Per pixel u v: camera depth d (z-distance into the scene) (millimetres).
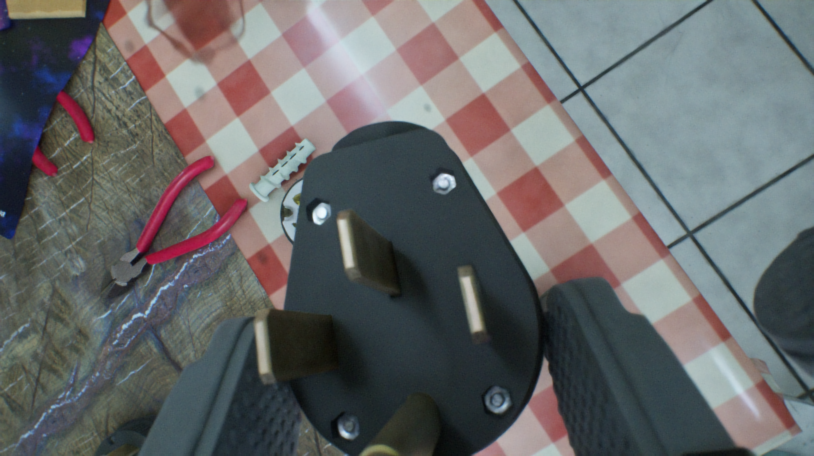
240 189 402
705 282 1028
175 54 417
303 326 94
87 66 429
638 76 1066
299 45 399
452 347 104
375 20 389
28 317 429
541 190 363
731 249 1022
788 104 1015
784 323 71
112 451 356
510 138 368
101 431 413
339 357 109
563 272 358
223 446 80
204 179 407
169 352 405
